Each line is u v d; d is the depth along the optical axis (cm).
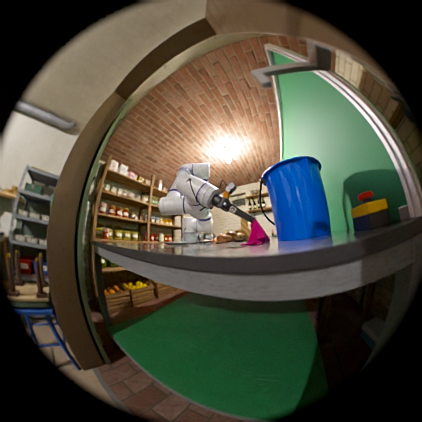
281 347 32.0
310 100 30.1
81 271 36.2
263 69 9.0
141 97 85.1
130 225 168.3
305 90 28.9
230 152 197.1
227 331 55.0
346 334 24.8
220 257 16.9
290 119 64.0
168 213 62.7
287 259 12.8
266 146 170.4
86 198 46.0
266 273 14.4
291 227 34.3
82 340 18.2
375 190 14.3
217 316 74.3
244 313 74.9
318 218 29.4
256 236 41.2
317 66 5.3
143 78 52.4
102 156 126.5
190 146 174.6
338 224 37.4
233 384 16.0
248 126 137.0
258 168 242.4
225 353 35.8
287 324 49.5
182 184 52.9
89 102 63.2
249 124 133.5
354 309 41.6
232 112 117.7
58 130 61.8
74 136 86.4
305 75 22.0
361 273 7.5
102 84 52.3
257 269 14.2
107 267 109.6
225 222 334.9
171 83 77.8
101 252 45.2
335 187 36.6
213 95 96.1
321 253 10.8
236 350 37.2
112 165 130.0
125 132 116.8
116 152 135.1
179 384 15.5
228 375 21.2
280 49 19.2
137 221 153.0
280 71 8.1
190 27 20.2
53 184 65.6
